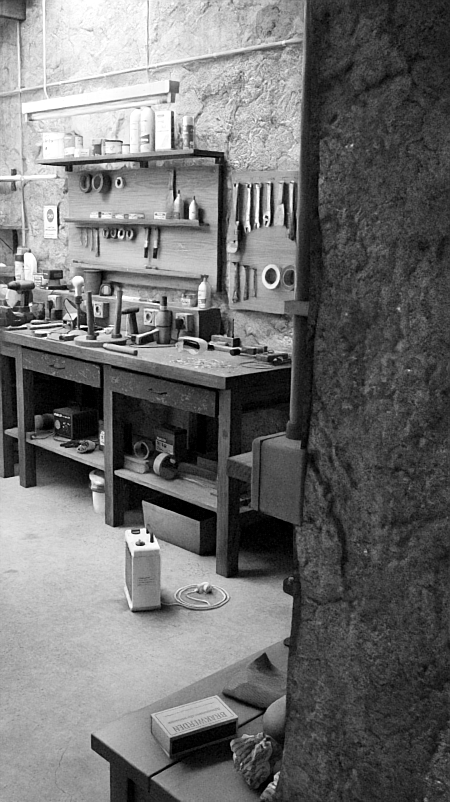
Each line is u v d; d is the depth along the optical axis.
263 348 3.845
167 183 4.424
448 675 0.671
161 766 1.165
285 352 3.784
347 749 0.761
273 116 3.900
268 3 3.829
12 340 4.480
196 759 1.182
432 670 0.681
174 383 3.615
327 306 0.720
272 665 1.422
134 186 4.623
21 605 3.270
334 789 0.772
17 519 4.201
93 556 3.761
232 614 3.233
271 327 4.090
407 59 0.626
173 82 3.755
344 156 0.678
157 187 4.486
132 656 2.905
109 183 4.758
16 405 4.958
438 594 0.668
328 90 0.690
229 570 3.560
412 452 0.674
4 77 5.500
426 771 0.702
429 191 0.621
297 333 0.771
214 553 3.824
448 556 0.658
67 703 2.615
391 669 0.712
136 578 3.196
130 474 4.001
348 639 0.747
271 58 3.860
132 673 2.796
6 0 5.131
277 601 3.352
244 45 3.960
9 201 5.662
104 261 4.908
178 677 2.778
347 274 0.697
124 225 4.731
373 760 0.741
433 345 0.643
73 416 4.559
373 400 0.700
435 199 0.618
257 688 1.328
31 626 3.103
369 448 0.705
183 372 3.508
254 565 3.698
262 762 1.119
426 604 0.676
